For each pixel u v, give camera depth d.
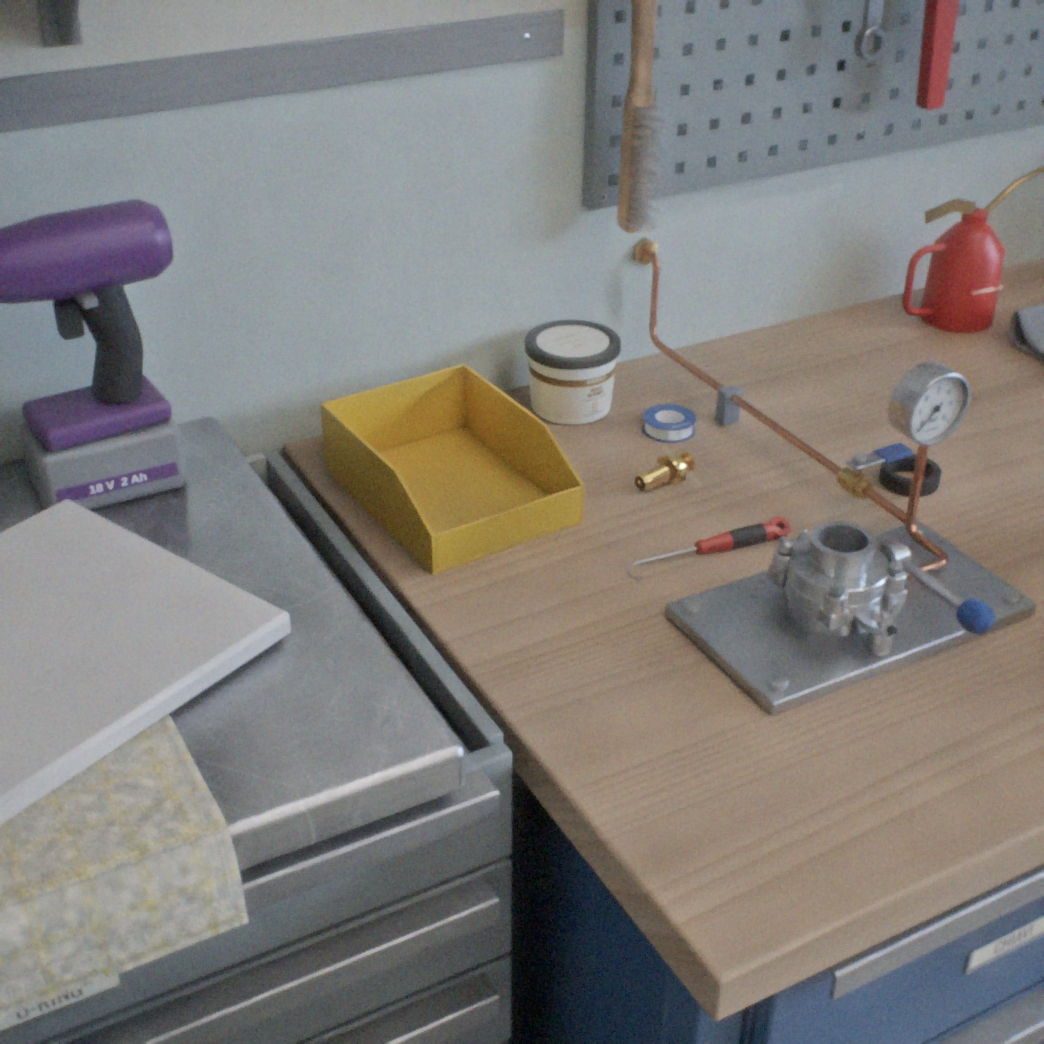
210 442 1.258
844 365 1.509
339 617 1.044
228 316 1.267
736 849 0.923
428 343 1.384
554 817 0.993
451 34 1.234
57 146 1.125
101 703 0.923
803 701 1.042
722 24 1.350
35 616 1.001
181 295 1.236
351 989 1.029
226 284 1.251
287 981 0.958
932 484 1.285
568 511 1.229
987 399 1.448
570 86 1.323
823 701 1.048
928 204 1.625
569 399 1.374
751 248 1.527
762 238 1.528
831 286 1.612
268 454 1.325
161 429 1.158
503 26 1.255
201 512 1.162
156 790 0.885
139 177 1.168
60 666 0.954
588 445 1.361
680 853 0.919
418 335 1.374
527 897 1.281
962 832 0.937
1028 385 1.475
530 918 1.288
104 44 1.105
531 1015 1.354
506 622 1.125
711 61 1.365
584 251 1.422
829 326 1.590
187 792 0.884
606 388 1.386
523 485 1.291
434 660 1.071
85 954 0.835
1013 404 1.439
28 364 1.199
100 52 1.106
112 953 0.844
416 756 0.921
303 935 0.976
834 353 1.533
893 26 1.452
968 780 0.979
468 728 1.024
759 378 1.482
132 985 0.920
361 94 1.227
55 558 1.061
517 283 1.401
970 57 1.523
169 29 1.123
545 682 1.063
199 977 0.947
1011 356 1.531
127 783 0.890
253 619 1.000
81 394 1.162
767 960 0.851
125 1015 0.931
